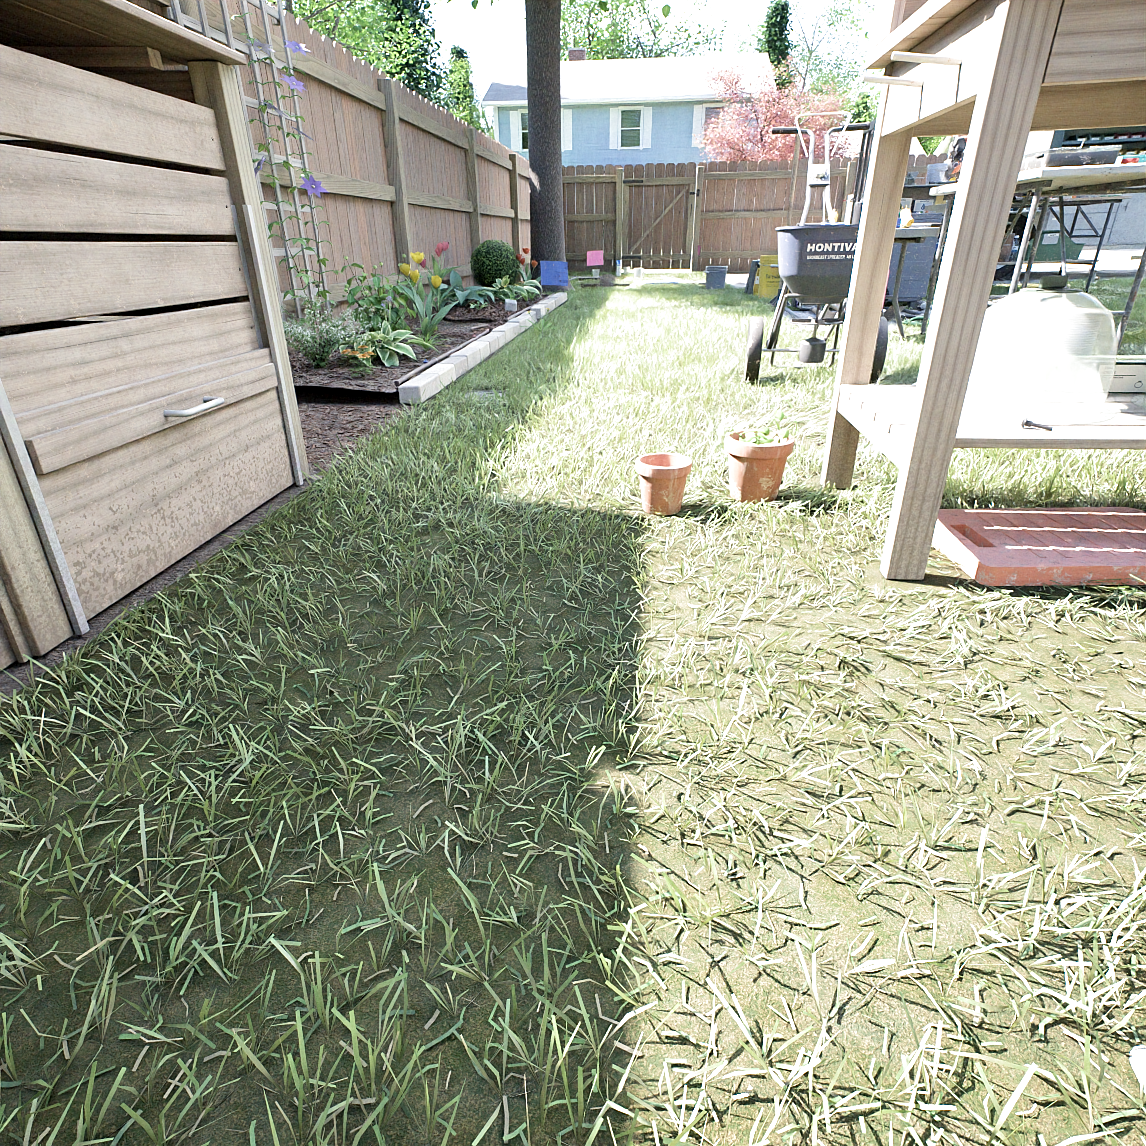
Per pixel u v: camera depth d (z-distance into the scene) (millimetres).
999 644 1042
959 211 1006
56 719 902
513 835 716
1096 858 690
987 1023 548
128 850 708
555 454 1870
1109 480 1568
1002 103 946
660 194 10883
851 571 1271
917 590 1163
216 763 814
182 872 682
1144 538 1302
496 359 3198
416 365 3042
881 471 1741
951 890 655
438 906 642
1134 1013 557
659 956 587
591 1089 506
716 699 923
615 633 1079
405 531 1459
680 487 1514
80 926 633
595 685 954
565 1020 527
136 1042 542
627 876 670
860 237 1476
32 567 1015
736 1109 495
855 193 9311
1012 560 1222
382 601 1183
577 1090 506
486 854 695
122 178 1200
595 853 695
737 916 630
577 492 1683
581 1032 529
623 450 1921
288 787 784
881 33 1311
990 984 576
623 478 1690
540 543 1359
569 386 2724
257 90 3037
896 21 1261
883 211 1442
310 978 583
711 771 792
